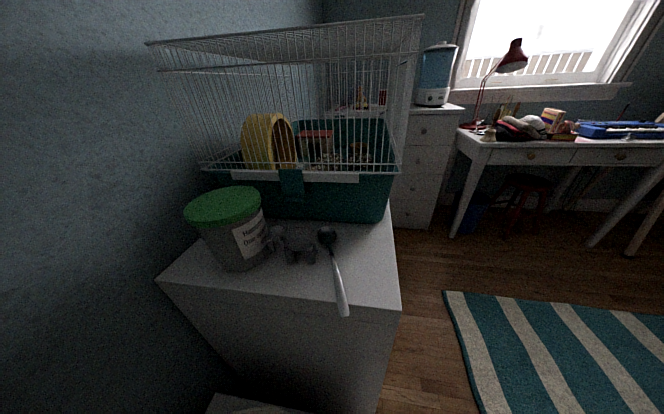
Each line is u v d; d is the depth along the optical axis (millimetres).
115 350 297
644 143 975
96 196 267
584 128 1088
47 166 225
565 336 916
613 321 957
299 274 312
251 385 581
